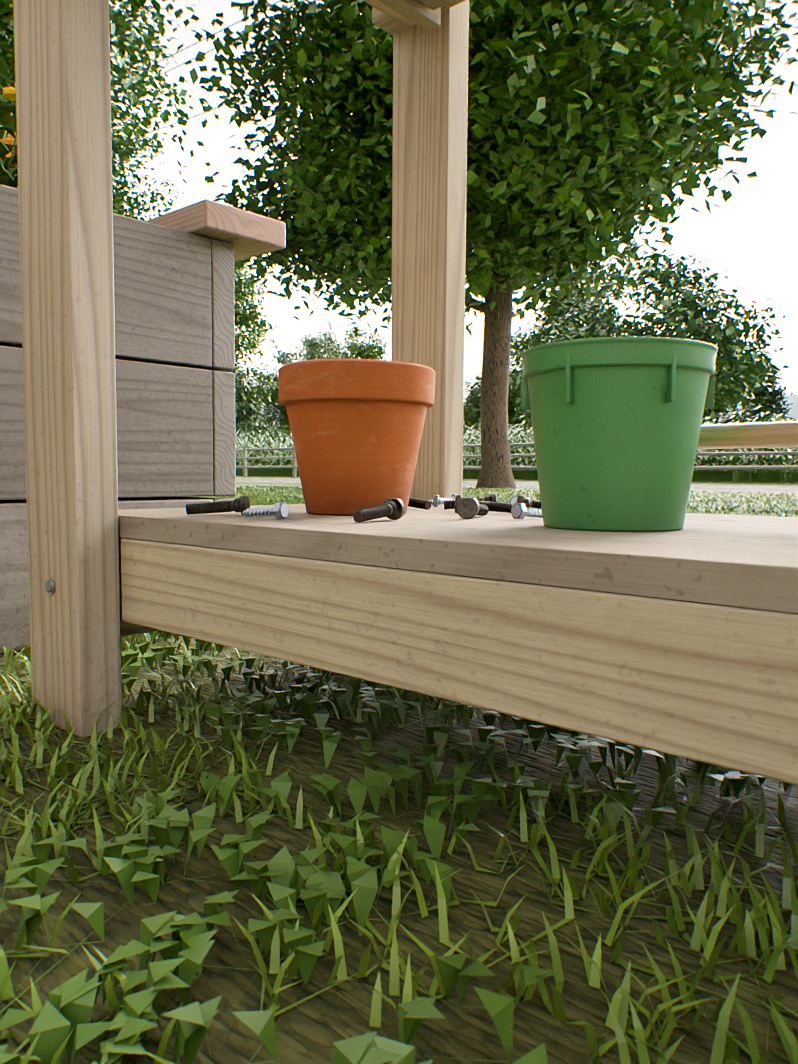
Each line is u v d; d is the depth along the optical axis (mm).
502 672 429
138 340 1062
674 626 365
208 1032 319
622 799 520
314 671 835
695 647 359
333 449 682
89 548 665
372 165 8935
